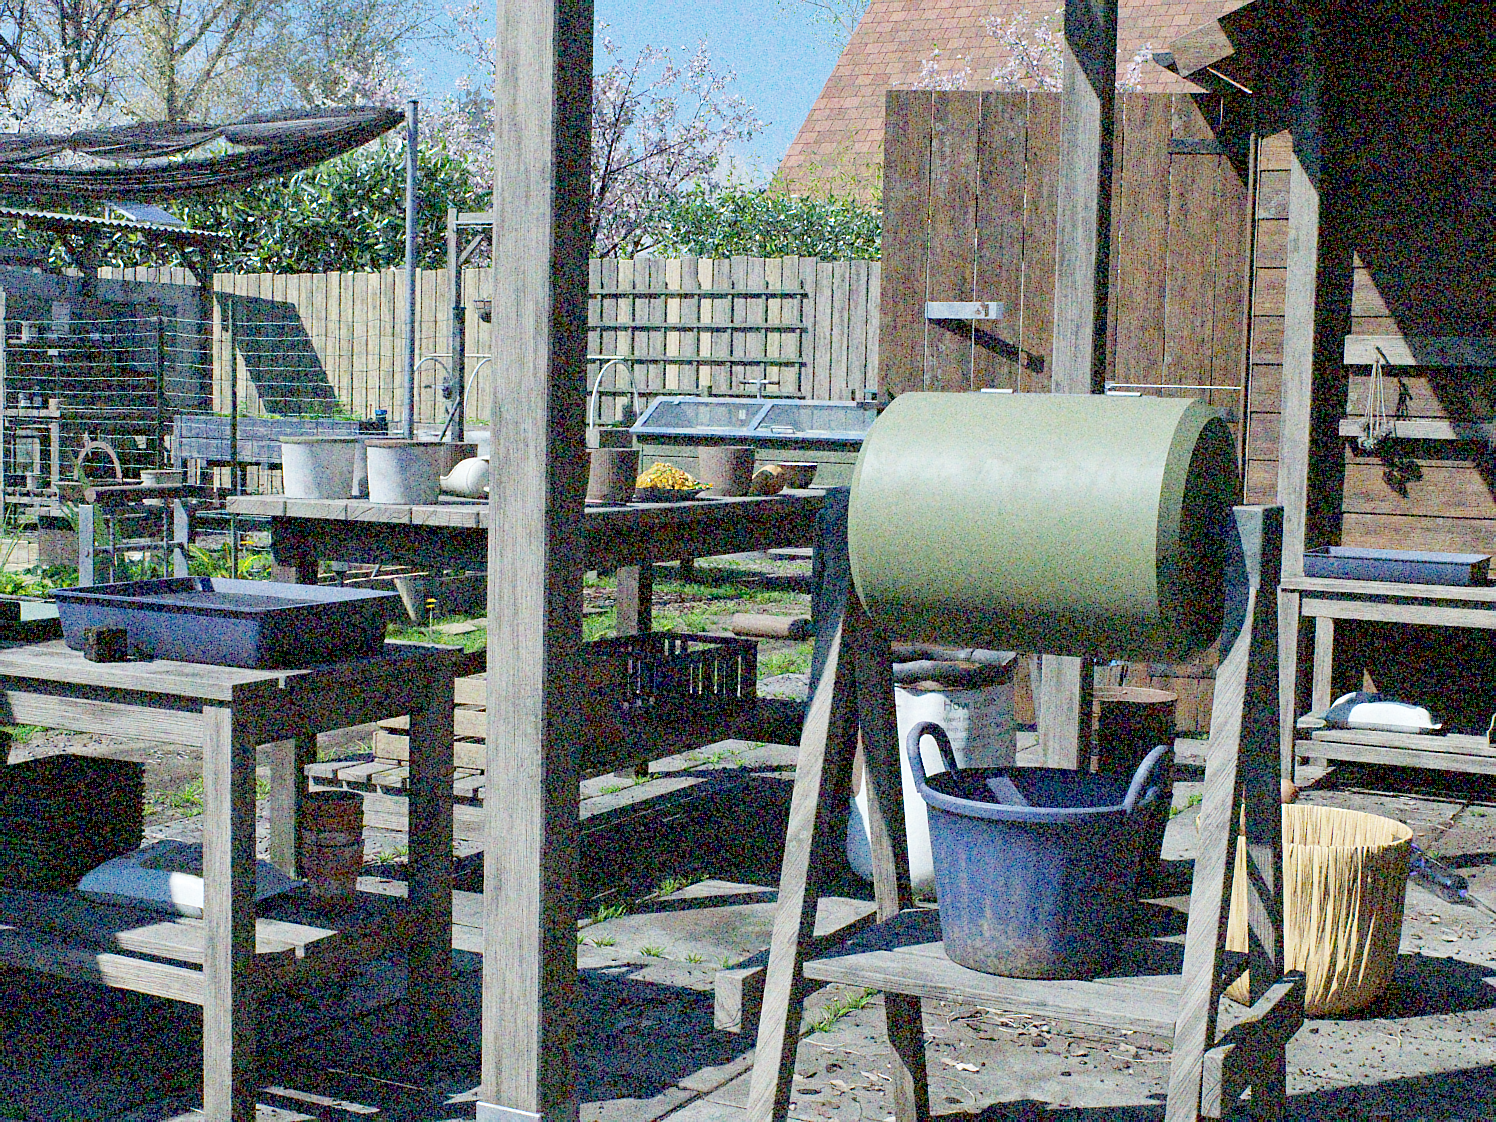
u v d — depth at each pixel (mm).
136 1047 3164
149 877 3028
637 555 4251
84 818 3174
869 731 2713
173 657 2907
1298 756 5894
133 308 14087
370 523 4136
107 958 2865
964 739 4181
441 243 16428
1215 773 2329
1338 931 3407
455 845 4622
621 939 3874
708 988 3564
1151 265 6237
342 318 15395
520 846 2447
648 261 14173
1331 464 5916
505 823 2454
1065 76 4094
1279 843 2531
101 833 3215
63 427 13194
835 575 2587
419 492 4040
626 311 14277
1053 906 2431
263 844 4588
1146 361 6261
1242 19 5802
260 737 2788
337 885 3022
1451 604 5273
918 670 4177
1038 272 6282
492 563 2440
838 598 2579
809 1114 2949
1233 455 2490
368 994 3482
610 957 3744
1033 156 6257
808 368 13670
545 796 2431
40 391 13619
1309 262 5803
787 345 13731
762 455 10482
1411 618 5321
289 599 3134
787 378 13746
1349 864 3391
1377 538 5868
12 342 13329
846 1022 3393
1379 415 5848
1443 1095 3069
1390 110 5774
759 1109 2486
